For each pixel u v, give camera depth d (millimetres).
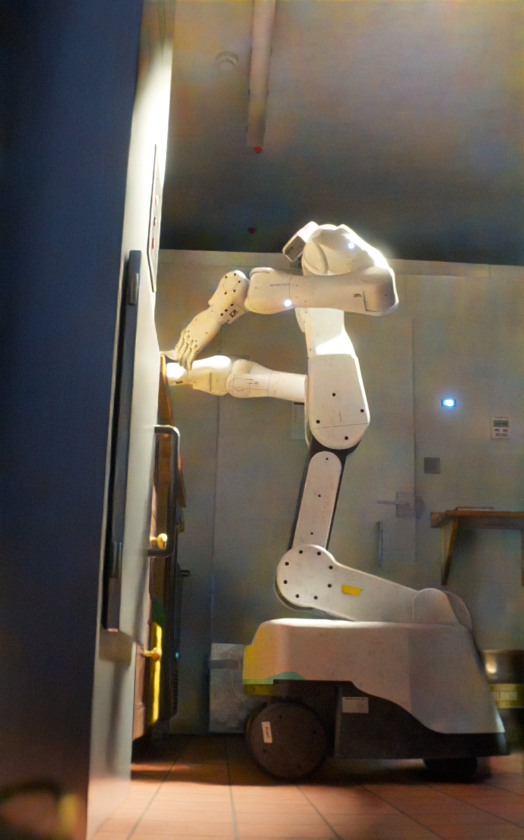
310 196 5714
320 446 2688
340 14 4113
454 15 4081
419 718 2303
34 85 1566
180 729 4576
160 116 2096
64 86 1567
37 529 1379
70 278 1479
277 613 4673
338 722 2286
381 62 4437
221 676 4583
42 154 1533
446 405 5039
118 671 1650
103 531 1398
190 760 2914
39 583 1360
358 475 4863
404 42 4283
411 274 5226
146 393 1759
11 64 1575
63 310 1466
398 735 2280
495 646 4733
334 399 2677
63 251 1491
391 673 2341
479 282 5230
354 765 2876
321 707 2658
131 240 1629
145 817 1576
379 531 4743
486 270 5250
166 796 1905
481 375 5094
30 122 1547
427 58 4390
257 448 4879
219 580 4703
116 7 1612
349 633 2365
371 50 4352
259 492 4822
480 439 5004
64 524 1383
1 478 1396
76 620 1349
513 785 2227
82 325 1461
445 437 4999
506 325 5172
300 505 2644
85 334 1457
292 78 4586
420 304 5183
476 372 5097
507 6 3999
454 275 5235
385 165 5341
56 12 1606
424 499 4911
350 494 4837
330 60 4438
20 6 1607
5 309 1463
